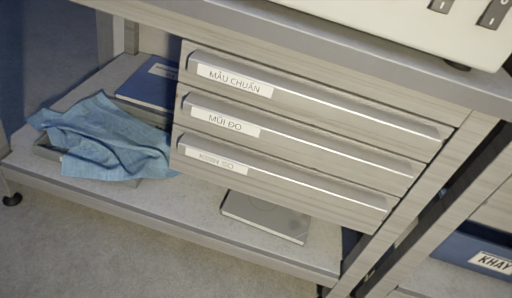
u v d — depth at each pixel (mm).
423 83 432
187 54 503
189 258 880
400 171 512
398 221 613
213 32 472
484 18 386
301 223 813
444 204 615
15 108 1136
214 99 538
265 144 573
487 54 415
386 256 821
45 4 1764
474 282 825
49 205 895
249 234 775
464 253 812
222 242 764
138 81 1099
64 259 798
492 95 423
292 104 478
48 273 765
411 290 765
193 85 533
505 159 517
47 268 773
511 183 543
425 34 417
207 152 567
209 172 641
